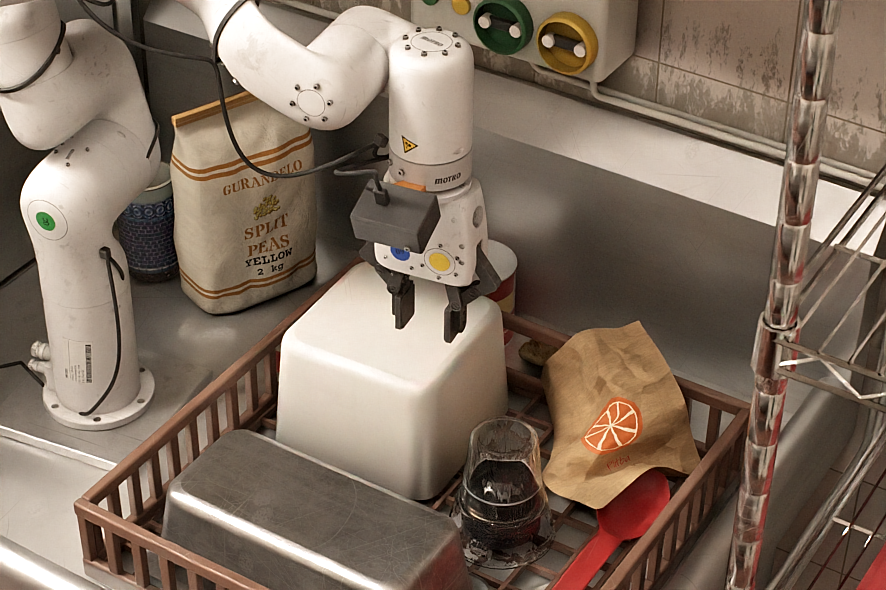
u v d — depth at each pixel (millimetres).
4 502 1971
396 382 1903
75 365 2012
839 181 1976
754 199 2002
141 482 2001
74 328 1981
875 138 1930
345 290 2024
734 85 1992
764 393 1409
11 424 2051
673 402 1969
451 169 1694
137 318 2234
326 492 1826
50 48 1825
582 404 2044
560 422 2045
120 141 1944
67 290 1952
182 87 2370
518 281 2230
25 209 1905
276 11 2272
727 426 2087
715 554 1827
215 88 2339
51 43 1825
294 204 2213
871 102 1910
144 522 1932
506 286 2146
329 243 2364
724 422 2093
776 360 1383
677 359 2158
